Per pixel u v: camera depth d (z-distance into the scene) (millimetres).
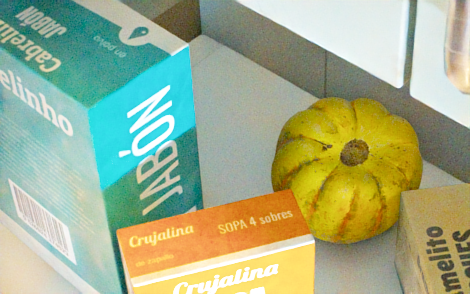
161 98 600
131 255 574
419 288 669
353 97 938
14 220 734
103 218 623
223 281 581
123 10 614
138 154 611
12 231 750
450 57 300
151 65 582
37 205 686
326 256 744
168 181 646
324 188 684
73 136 589
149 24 605
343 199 682
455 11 289
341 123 701
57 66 582
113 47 592
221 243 580
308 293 612
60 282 726
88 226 645
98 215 625
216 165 799
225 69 868
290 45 954
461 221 672
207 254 575
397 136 708
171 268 569
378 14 373
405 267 702
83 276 700
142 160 616
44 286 724
